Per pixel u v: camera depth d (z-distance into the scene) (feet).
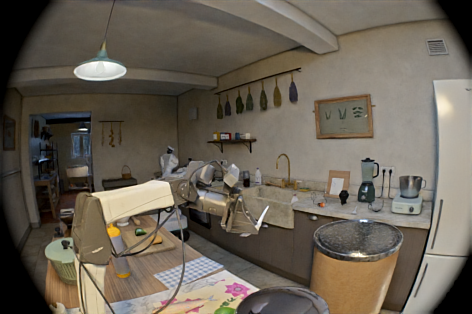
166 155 10.791
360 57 6.224
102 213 1.063
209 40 7.369
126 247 3.481
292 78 8.120
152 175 15.014
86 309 0.869
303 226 6.216
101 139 12.197
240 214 1.846
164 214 10.512
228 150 11.795
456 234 2.728
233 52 8.692
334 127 7.260
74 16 3.810
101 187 12.508
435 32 3.909
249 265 8.190
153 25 5.689
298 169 8.574
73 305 1.518
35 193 10.508
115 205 1.200
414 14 4.012
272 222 6.958
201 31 6.592
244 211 1.850
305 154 8.295
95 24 4.659
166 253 3.429
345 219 5.194
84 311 0.824
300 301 1.510
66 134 20.967
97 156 12.355
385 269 2.898
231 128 11.510
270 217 7.012
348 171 6.699
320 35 5.917
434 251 3.123
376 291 2.907
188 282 2.582
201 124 13.693
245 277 7.281
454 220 2.827
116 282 2.311
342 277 3.109
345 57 6.650
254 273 7.544
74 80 7.435
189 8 5.069
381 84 5.817
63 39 4.720
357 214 4.895
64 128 20.736
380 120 5.997
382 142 6.002
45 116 15.492
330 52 7.062
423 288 3.125
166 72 10.178
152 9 4.775
